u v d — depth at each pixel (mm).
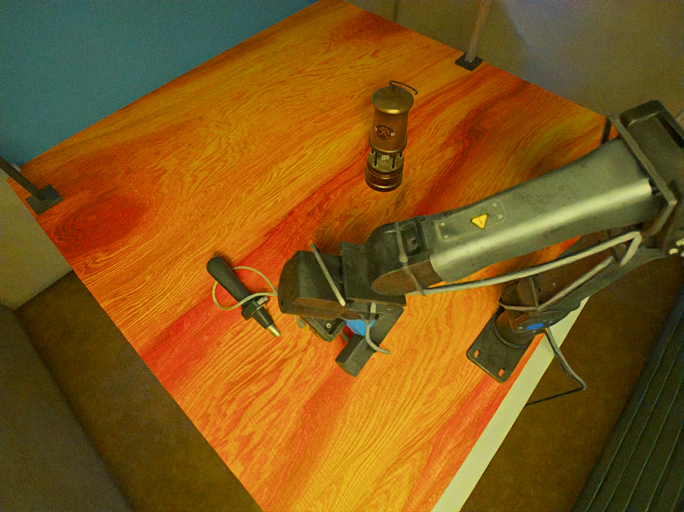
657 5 1388
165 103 955
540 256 699
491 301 652
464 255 300
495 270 685
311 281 353
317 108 934
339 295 349
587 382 1359
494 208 298
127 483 1209
